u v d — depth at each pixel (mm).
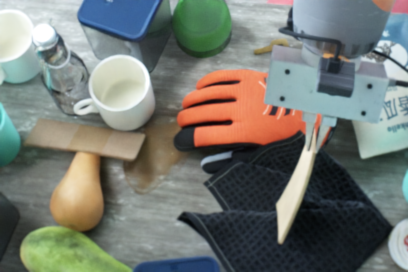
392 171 1014
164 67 1107
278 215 952
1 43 1130
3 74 1063
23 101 1093
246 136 994
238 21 1136
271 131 999
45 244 933
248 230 971
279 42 1113
